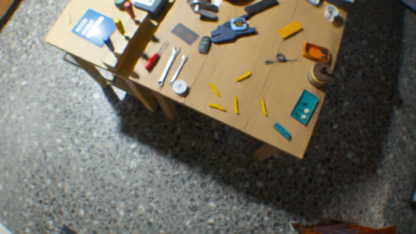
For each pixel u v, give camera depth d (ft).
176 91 3.600
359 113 6.191
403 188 5.719
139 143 6.109
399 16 6.885
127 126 6.197
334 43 3.825
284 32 3.808
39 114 6.293
